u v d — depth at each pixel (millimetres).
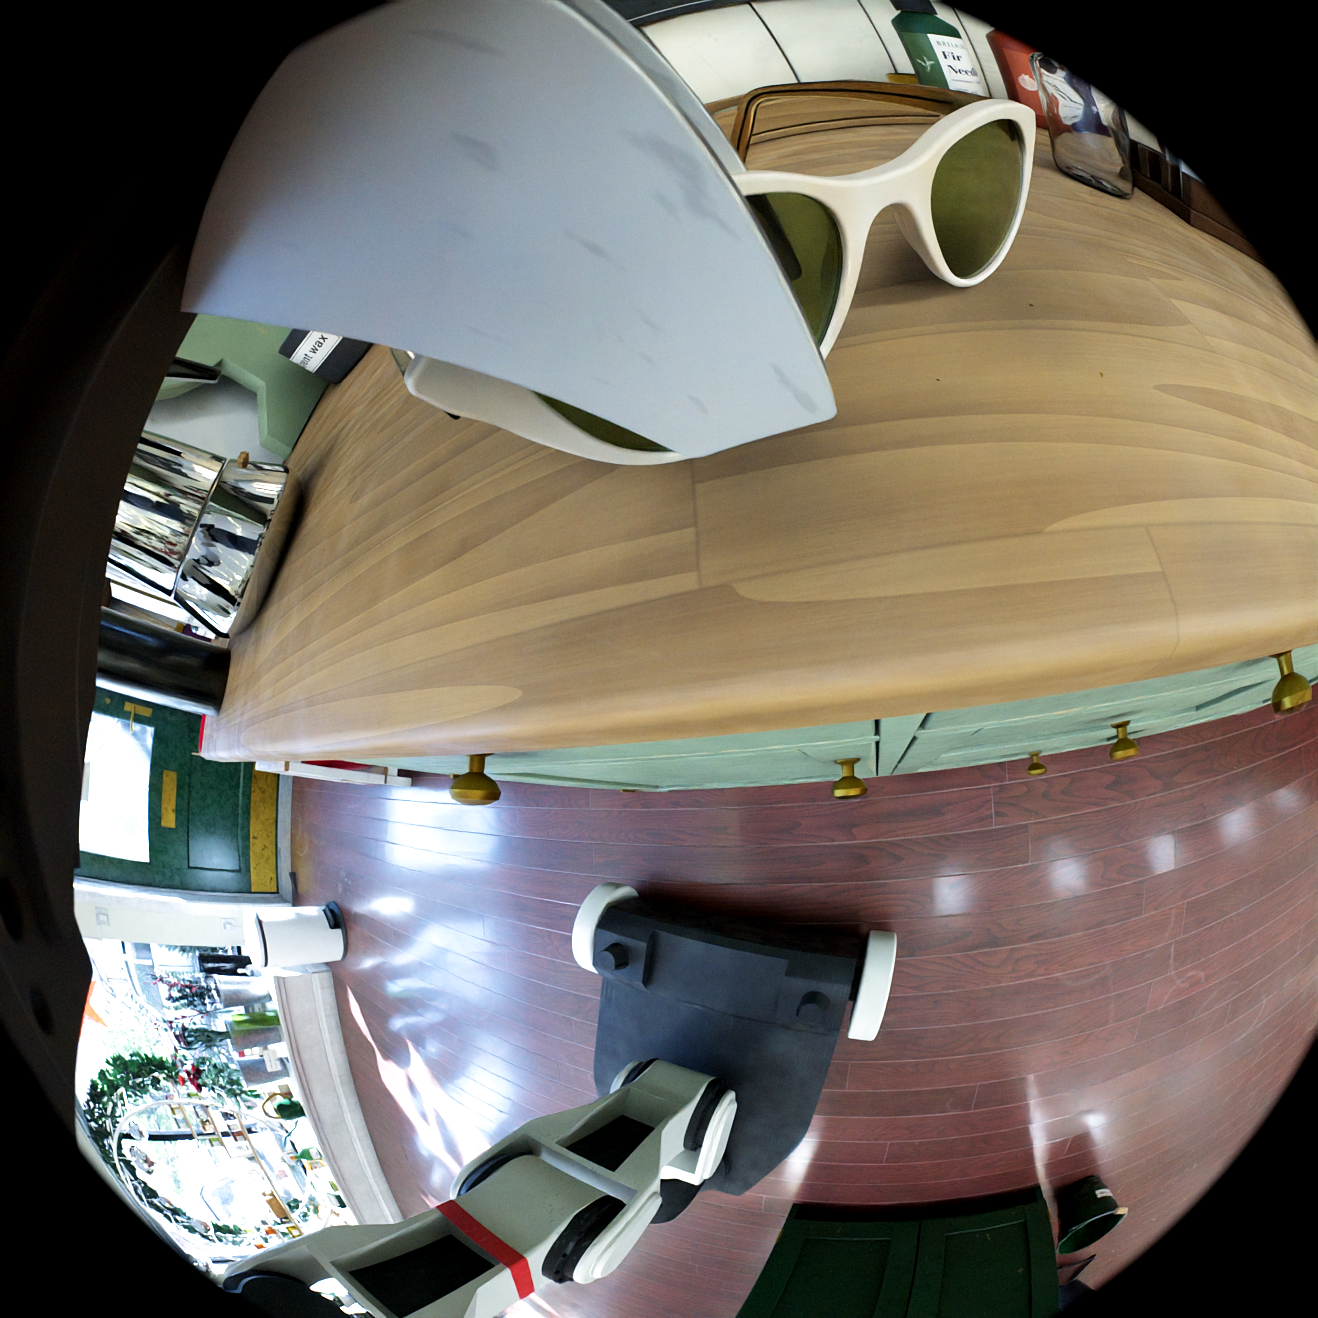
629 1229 233
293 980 1331
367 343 267
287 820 1935
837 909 777
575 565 79
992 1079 518
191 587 152
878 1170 540
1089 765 605
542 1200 245
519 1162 298
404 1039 1221
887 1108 598
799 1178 606
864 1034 545
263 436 279
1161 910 441
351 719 107
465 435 115
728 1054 638
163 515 122
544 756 293
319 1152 963
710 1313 438
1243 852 334
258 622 194
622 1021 738
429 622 97
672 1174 460
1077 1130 342
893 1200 482
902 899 727
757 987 635
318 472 205
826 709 61
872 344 62
